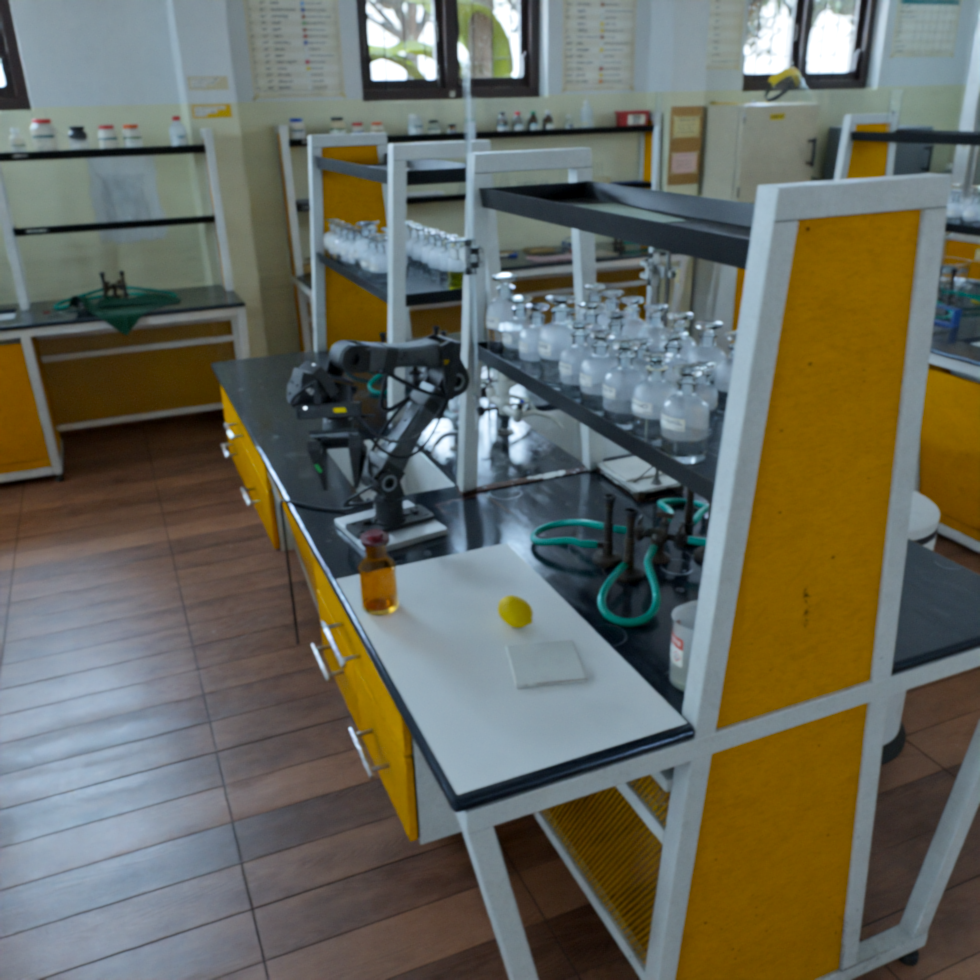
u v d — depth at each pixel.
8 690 2.890
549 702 1.441
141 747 2.617
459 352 1.945
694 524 1.948
